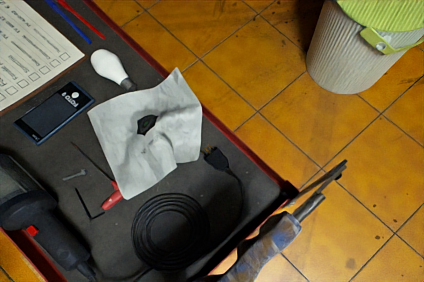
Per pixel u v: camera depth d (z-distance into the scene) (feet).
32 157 1.899
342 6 2.613
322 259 3.197
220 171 1.885
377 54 2.885
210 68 3.807
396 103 3.689
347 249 3.226
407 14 2.585
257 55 3.855
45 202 1.655
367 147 3.535
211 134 1.951
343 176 3.440
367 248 3.231
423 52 3.875
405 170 3.465
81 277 1.715
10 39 2.094
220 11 4.028
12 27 2.117
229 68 3.802
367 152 3.519
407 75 3.791
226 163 1.831
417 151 3.527
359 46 2.828
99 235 1.776
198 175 1.877
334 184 3.414
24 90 2.002
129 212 1.813
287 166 3.466
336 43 2.972
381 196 3.382
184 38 3.913
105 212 1.812
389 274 3.164
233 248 1.760
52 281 1.631
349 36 2.792
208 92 3.711
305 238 3.252
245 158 1.909
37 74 2.034
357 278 3.150
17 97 1.988
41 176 1.868
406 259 3.206
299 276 3.150
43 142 1.919
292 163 3.476
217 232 1.785
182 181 1.866
